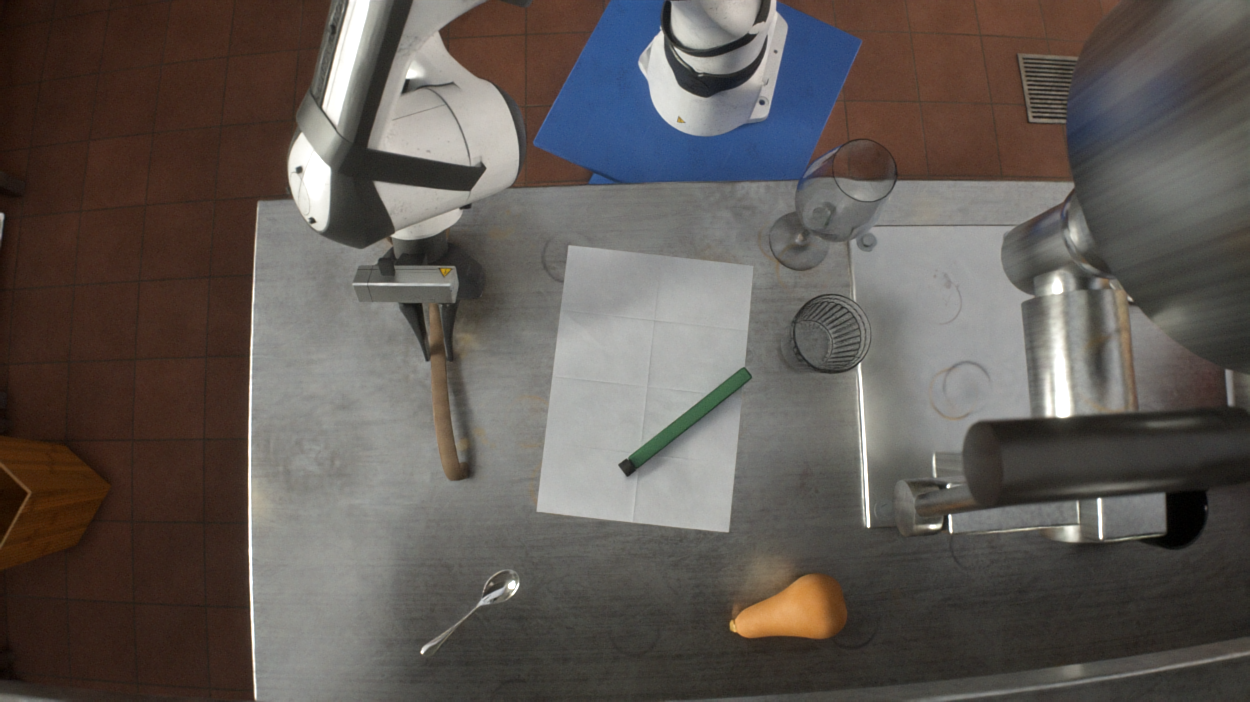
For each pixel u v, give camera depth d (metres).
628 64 0.947
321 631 0.757
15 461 1.383
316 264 0.806
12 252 1.694
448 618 0.762
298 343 0.795
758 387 0.795
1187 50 0.278
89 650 1.579
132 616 1.592
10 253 1.694
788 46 0.954
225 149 1.732
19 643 1.576
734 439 0.787
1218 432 0.224
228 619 1.596
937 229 0.807
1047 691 0.357
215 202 1.715
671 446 0.786
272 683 0.749
